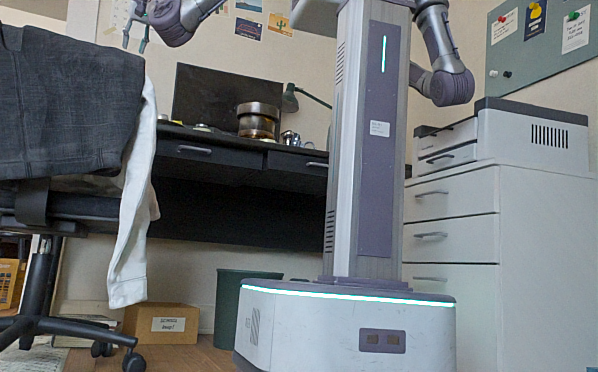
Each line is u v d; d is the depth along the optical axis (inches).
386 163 43.40
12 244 191.51
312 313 37.86
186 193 89.47
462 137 58.89
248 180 80.85
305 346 37.49
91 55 48.97
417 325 39.97
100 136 47.67
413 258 64.07
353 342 38.17
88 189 54.25
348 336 38.12
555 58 68.58
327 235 43.72
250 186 93.67
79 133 47.61
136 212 51.05
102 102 48.55
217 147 69.59
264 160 72.46
